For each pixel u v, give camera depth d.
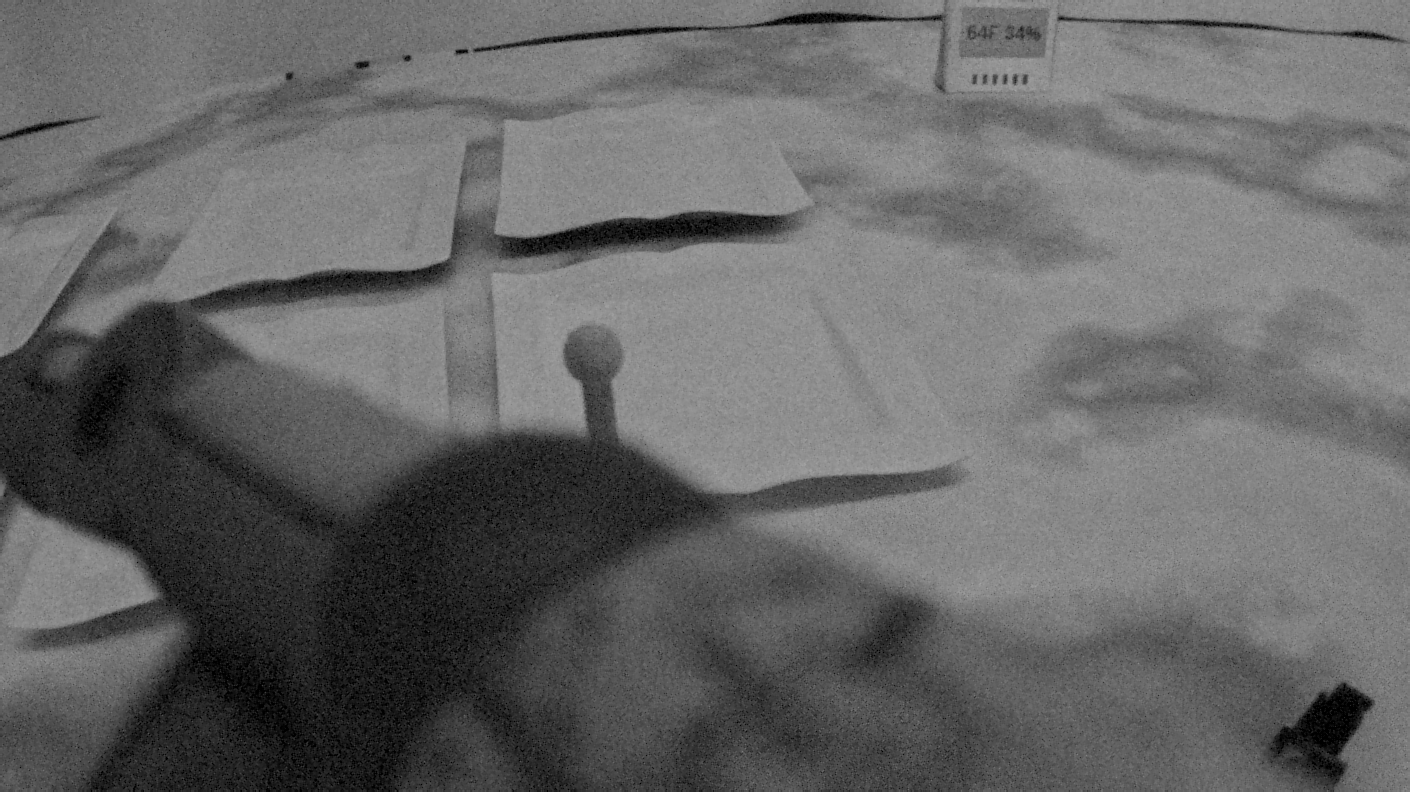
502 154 0.530
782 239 0.433
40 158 0.608
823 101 0.586
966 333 0.366
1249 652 0.232
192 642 0.058
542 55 0.692
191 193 0.519
